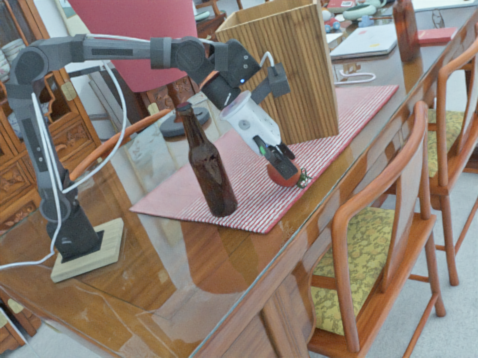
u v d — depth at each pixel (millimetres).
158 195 1102
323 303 1138
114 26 1175
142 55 770
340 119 1118
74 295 883
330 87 983
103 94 2247
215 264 817
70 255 962
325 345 1077
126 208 1127
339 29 1909
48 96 2386
